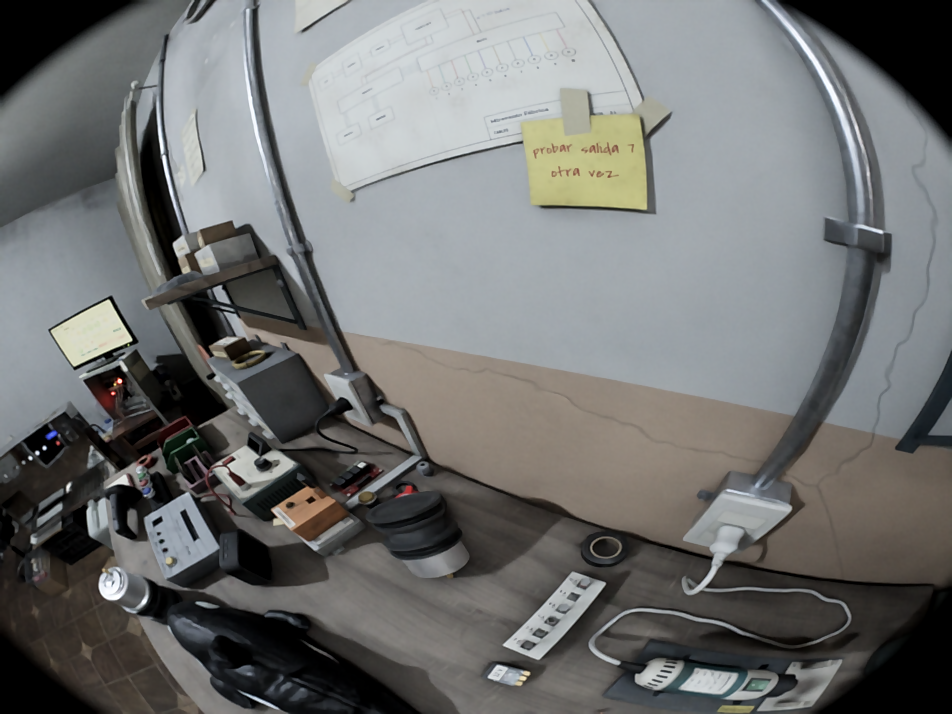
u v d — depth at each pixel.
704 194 0.140
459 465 0.537
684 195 0.148
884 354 0.106
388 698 0.164
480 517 0.449
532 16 0.087
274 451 0.552
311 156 0.298
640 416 0.268
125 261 1.754
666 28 0.058
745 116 0.087
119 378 1.423
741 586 0.235
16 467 0.720
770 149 0.093
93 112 0.435
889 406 0.111
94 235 1.462
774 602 0.188
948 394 0.062
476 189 0.228
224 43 0.197
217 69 0.256
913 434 0.093
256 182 0.394
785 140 0.082
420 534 0.335
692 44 0.061
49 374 1.442
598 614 0.267
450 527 0.358
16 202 0.631
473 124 0.185
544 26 0.093
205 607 0.251
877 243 0.072
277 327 0.667
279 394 0.657
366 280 0.381
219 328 1.115
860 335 0.116
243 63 0.226
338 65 0.185
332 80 0.204
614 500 0.356
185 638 0.178
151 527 0.400
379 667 0.226
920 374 0.085
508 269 0.261
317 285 0.450
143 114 0.602
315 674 0.173
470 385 0.386
